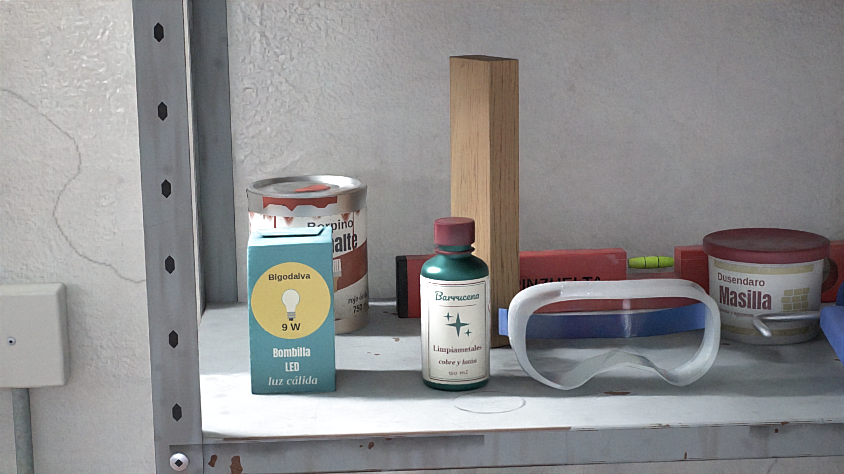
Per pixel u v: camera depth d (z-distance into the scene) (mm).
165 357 1017
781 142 1432
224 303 1410
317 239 1122
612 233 1440
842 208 1448
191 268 1006
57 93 1388
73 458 1453
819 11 1411
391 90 1404
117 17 1378
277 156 1410
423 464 1043
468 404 1097
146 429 1452
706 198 1439
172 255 1004
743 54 1415
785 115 1428
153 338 1014
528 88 1410
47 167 1400
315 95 1401
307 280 1116
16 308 1383
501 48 1402
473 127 1229
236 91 1396
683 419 1056
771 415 1061
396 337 1282
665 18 1405
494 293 1235
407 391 1131
